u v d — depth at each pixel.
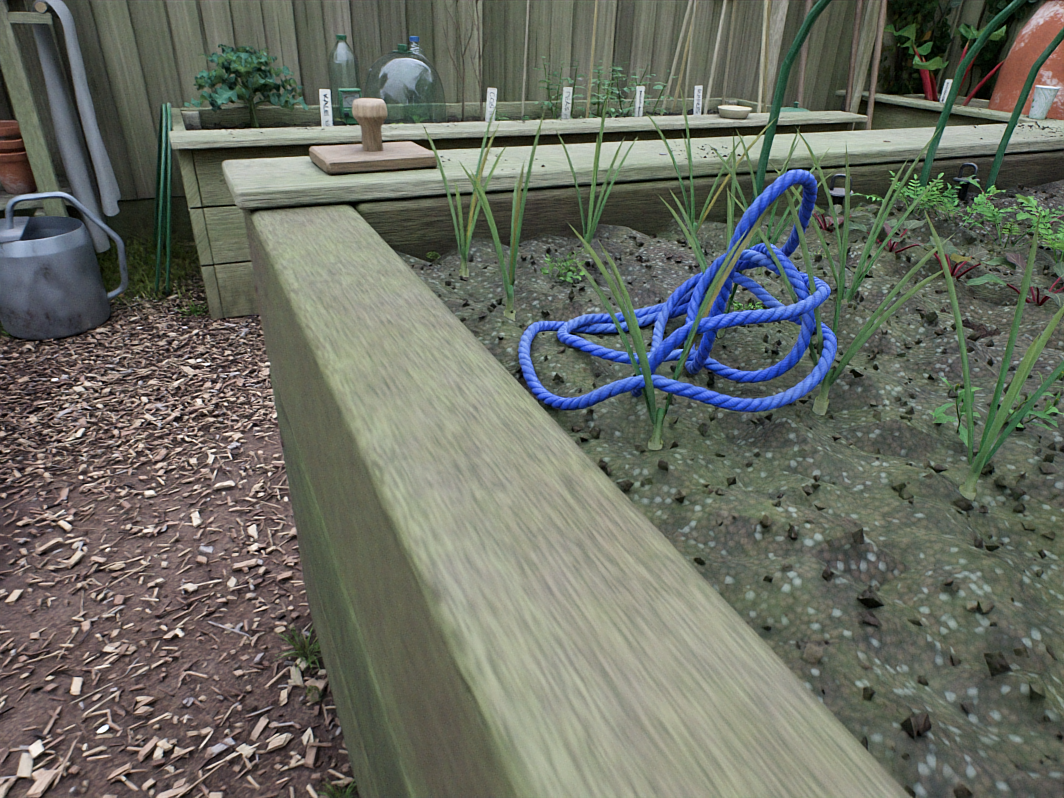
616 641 0.235
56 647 0.964
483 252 0.756
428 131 1.894
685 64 3.064
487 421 0.355
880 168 1.010
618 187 0.836
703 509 0.381
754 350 0.553
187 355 1.729
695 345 0.567
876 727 0.261
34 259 1.677
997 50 3.438
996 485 0.420
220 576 1.091
